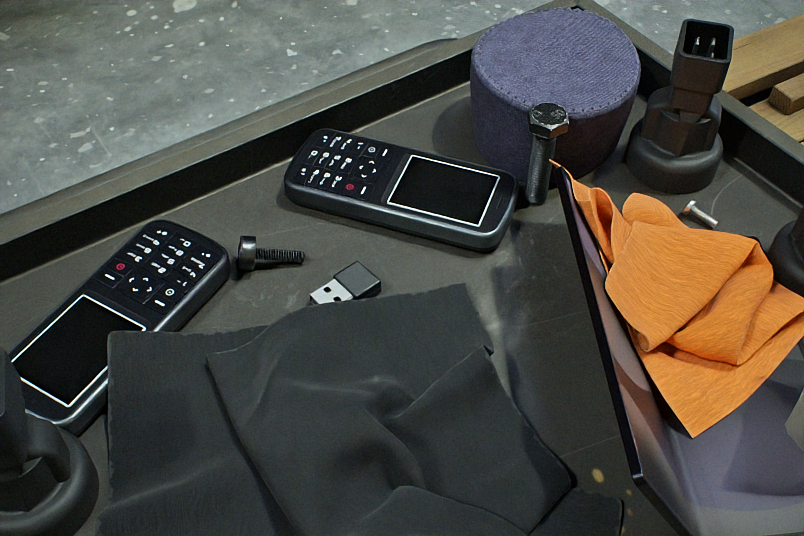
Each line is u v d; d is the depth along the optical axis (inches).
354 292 17.18
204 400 15.93
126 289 16.91
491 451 15.22
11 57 72.78
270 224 18.84
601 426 15.67
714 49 18.36
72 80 70.82
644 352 15.66
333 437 14.16
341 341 16.42
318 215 19.01
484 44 19.29
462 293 17.50
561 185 15.93
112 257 17.46
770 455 14.97
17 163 64.58
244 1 77.95
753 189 19.49
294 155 20.18
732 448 15.12
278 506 14.59
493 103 18.68
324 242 18.50
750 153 19.75
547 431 15.61
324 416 14.47
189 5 77.46
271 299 17.53
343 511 14.10
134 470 15.06
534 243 18.48
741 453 15.05
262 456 14.55
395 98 20.89
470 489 14.67
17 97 69.45
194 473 14.78
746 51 68.13
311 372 15.71
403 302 17.32
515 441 15.34
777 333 16.44
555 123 17.42
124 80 70.81
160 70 71.63
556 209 19.11
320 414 14.51
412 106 21.32
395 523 13.50
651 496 12.54
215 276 17.27
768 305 16.54
